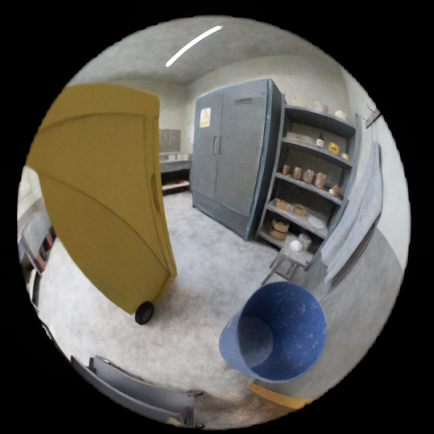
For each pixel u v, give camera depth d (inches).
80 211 8.62
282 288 18.90
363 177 10.03
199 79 59.17
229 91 33.20
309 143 29.04
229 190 55.81
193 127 61.95
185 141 104.31
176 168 96.27
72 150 4.78
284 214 45.39
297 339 13.28
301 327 14.39
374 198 6.49
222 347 16.87
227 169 52.26
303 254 28.81
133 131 12.59
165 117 81.93
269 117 29.92
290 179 38.61
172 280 37.81
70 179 5.88
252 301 21.50
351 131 12.85
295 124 37.58
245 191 49.42
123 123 10.19
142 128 13.93
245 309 24.50
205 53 24.84
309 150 31.50
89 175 8.51
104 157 9.84
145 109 11.93
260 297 21.19
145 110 12.05
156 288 30.03
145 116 12.78
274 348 18.42
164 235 29.12
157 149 18.75
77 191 7.61
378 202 5.58
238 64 33.59
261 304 23.78
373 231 7.14
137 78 37.31
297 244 29.75
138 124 12.79
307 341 10.21
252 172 43.75
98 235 12.09
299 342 12.06
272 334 23.03
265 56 19.21
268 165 42.96
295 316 17.36
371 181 7.30
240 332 24.89
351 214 14.79
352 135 14.23
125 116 9.81
